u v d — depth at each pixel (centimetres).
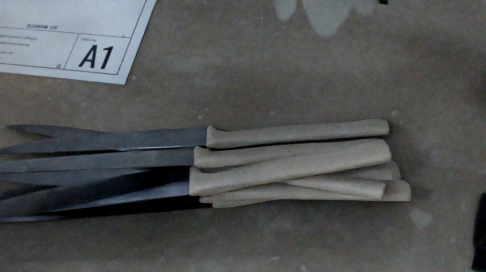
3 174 42.0
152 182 40.2
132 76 48.4
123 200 39.5
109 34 50.7
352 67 47.8
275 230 41.0
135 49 49.7
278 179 39.0
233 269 39.7
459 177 42.3
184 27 50.8
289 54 48.7
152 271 39.9
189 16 51.4
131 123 46.0
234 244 40.6
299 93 46.7
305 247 40.3
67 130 45.5
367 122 44.1
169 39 50.2
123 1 52.6
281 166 39.2
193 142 43.4
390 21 50.1
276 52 48.9
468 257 39.3
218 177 39.3
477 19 49.8
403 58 48.0
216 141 43.0
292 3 51.5
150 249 40.7
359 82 47.0
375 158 38.8
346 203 41.8
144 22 51.1
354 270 39.3
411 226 40.6
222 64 48.5
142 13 51.7
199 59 48.9
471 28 49.3
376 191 38.2
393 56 48.1
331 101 46.2
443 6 50.7
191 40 50.0
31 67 49.3
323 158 39.2
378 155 38.8
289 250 40.2
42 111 47.0
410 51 48.3
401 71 47.3
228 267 39.8
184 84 47.7
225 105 46.5
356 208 41.5
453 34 49.1
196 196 41.3
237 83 47.5
